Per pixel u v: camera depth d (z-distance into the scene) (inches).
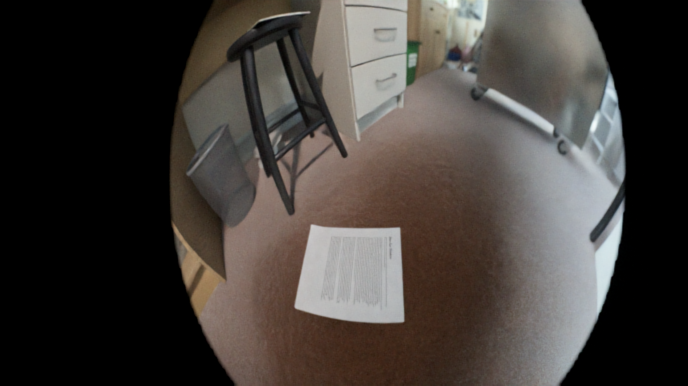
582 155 28.90
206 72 9.02
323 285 12.47
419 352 9.21
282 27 9.68
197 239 6.39
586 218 13.98
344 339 9.67
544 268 11.71
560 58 17.07
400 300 12.08
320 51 21.36
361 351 9.19
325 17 16.77
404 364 8.62
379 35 21.19
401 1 21.54
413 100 40.50
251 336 7.17
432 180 21.41
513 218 16.75
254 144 25.43
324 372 7.53
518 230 15.55
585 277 8.15
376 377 7.88
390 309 11.57
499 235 15.48
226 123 13.04
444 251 14.94
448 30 92.59
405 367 8.46
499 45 28.52
